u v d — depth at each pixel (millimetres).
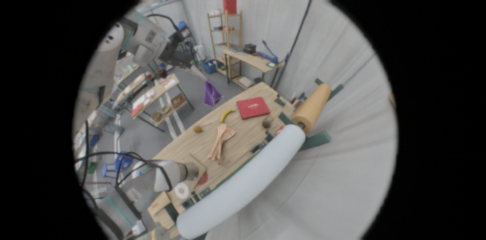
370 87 193
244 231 315
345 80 585
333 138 367
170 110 1545
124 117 1963
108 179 1159
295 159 624
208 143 714
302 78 1115
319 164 335
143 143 1602
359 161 141
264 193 564
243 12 839
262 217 342
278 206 338
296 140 250
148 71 2294
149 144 1594
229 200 195
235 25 1166
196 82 2264
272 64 1103
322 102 318
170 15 1287
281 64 1135
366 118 183
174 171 290
